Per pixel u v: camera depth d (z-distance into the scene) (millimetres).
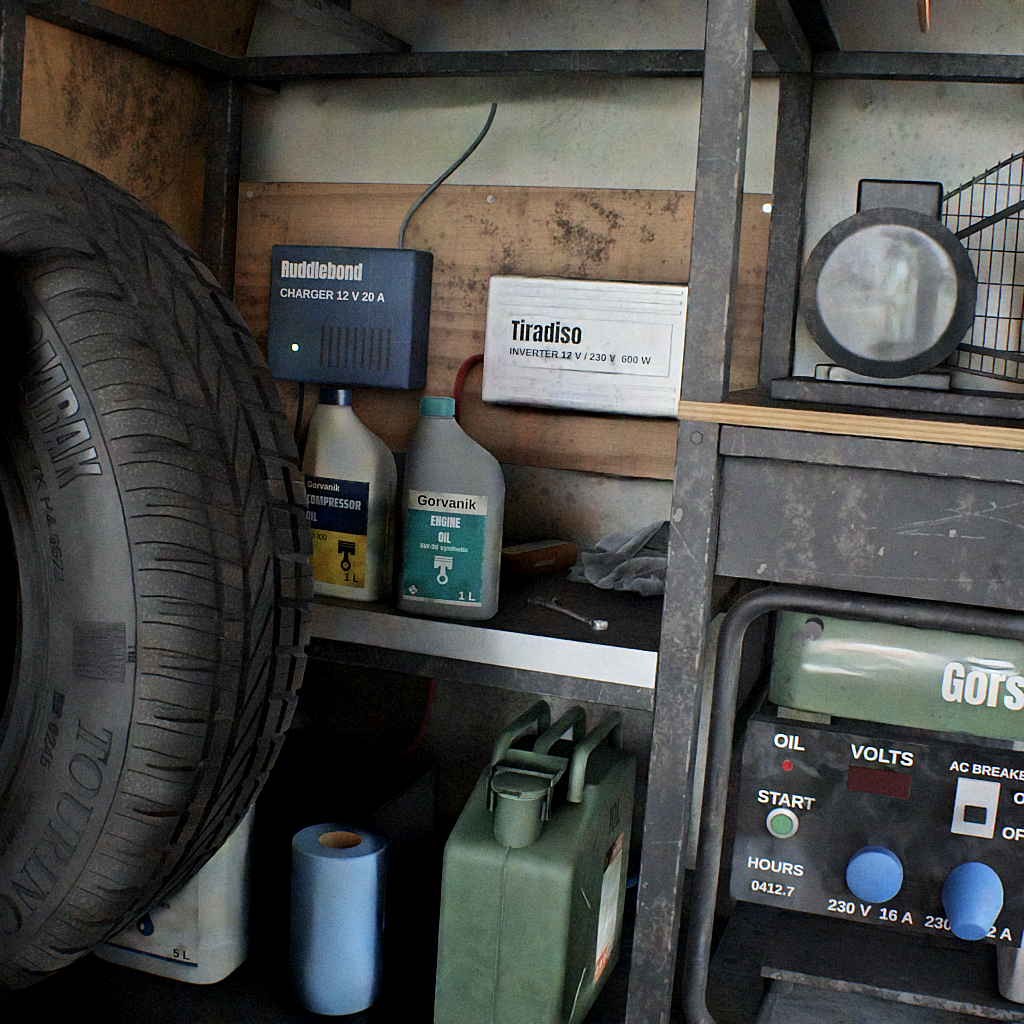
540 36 1873
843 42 1730
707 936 1312
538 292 1722
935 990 1362
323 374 1848
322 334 1841
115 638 696
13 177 734
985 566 1164
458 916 1371
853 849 1282
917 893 1264
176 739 715
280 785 1620
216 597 733
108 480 689
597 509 1932
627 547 1586
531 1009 1354
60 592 709
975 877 1229
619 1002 1518
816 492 1210
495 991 1364
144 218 818
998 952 1414
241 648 755
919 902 1264
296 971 1460
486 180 1938
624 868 1572
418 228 1850
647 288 1671
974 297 1241
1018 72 1522
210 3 1905
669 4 1807
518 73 1751
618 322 1685
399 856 1657
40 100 1604
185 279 802
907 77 1582
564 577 1647
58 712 718
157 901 832
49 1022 1383
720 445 1196
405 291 1792
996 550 1159
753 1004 1432
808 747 1288
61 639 712
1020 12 1646
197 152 1954
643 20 1820
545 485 1956
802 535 1219
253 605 767
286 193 1916
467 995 1378
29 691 729
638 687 1247
